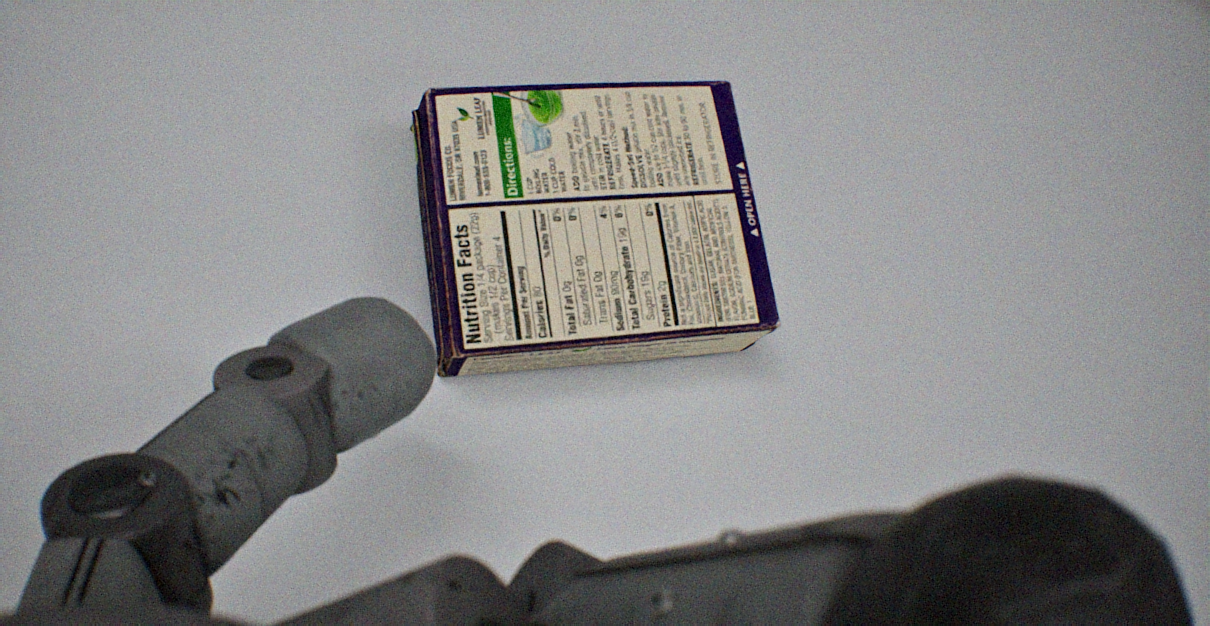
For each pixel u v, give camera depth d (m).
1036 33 0.348
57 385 0.223
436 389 0.248
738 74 0.302
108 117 0.247
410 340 0.173
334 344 0.162
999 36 0.341
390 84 0.271
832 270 0.288
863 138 0.307
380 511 0.235
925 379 0.285
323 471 0.158
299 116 0.261
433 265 0.236
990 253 0.307
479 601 0.074
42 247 0.232
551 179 0.242
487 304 0.229
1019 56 0.341
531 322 0.230
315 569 0.226
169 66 0.256
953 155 0.316
